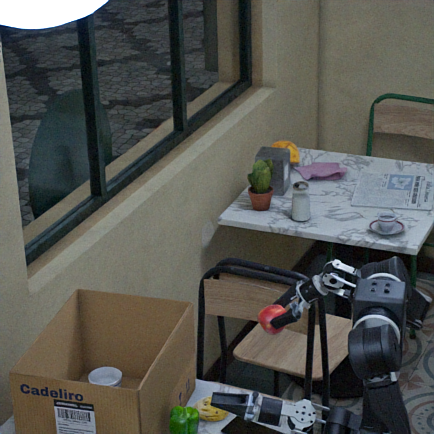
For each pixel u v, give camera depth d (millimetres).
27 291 3262
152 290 3983
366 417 2789
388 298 2632
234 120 4439
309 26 4967
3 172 3065
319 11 5049
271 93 4694
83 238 3595
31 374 2974
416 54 4958
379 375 2581
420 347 4790
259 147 4668
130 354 3252
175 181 4014
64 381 2816
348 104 5174
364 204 4233
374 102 5010
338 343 3963
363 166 4550
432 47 4918
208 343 4505
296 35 4845
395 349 2559
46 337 3039
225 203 4442
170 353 2973
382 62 5033
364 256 5335
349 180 4438
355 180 4436
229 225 4178
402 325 2638
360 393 4484
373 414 2781
